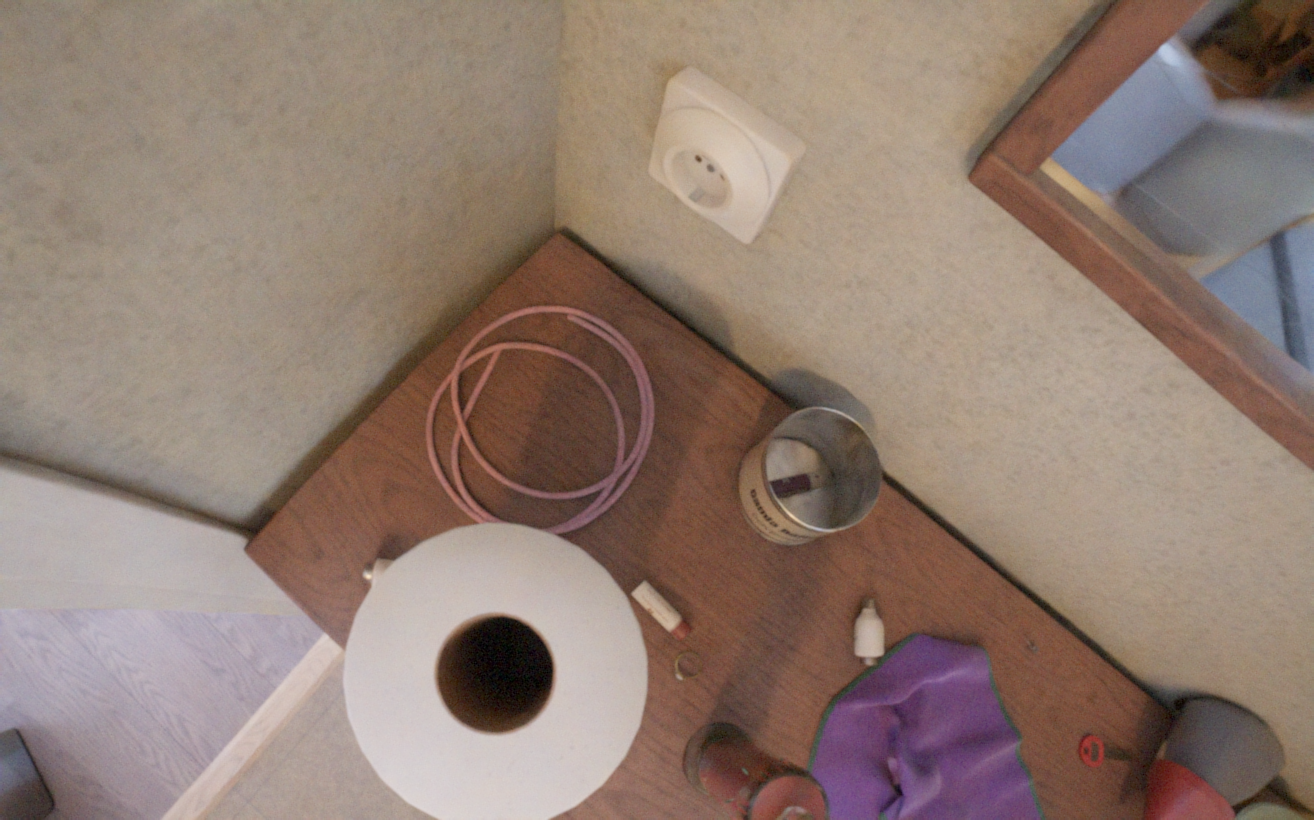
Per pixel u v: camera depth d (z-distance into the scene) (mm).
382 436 449
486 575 219
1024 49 214
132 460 283
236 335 300
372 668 201
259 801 962
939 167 280
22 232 178
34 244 183
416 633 208
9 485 217
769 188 339
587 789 200
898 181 302
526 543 225
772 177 332
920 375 404
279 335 332
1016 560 493
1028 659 473
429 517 436
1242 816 419
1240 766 402
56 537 253
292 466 435
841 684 444
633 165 428
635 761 403
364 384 456
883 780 415
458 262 461
